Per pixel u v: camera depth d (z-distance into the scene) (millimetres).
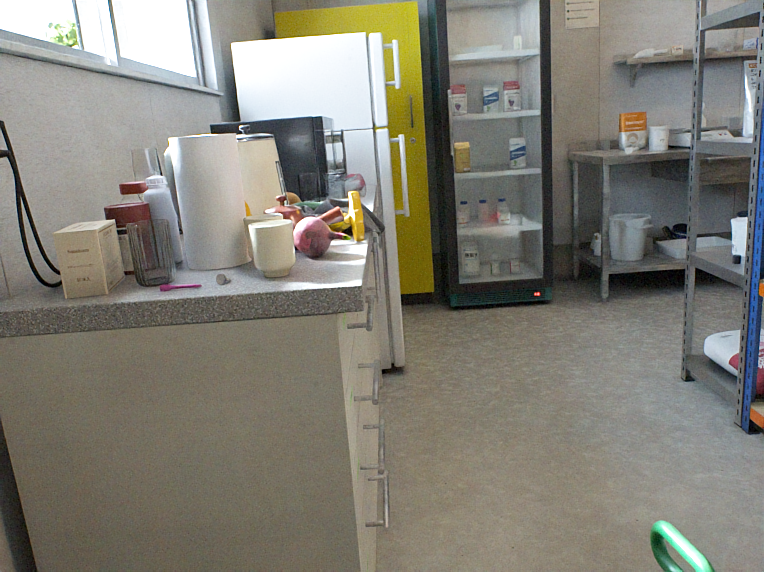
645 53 3986
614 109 4234
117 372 963
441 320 3716
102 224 1024
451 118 3511
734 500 1819
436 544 1729
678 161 3825
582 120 4252
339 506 1018
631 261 3914
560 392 2623
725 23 2329
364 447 1339
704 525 1721
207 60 2558
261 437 989
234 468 1002
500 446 2225
